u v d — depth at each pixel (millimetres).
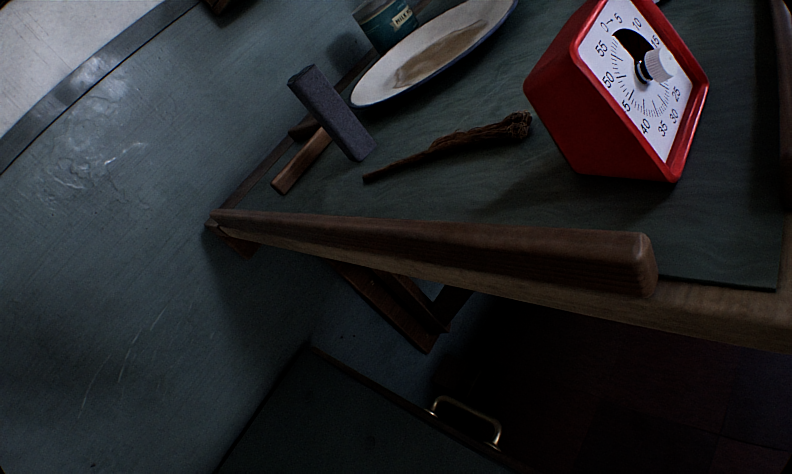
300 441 550
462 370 928
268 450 574
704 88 180
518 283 182
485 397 938
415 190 287
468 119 314
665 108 171
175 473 588
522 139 246
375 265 281
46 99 450
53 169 467
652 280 132
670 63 155
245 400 662
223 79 603
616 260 129
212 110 597
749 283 117
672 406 688
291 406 612
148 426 560
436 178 281
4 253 434
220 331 628
